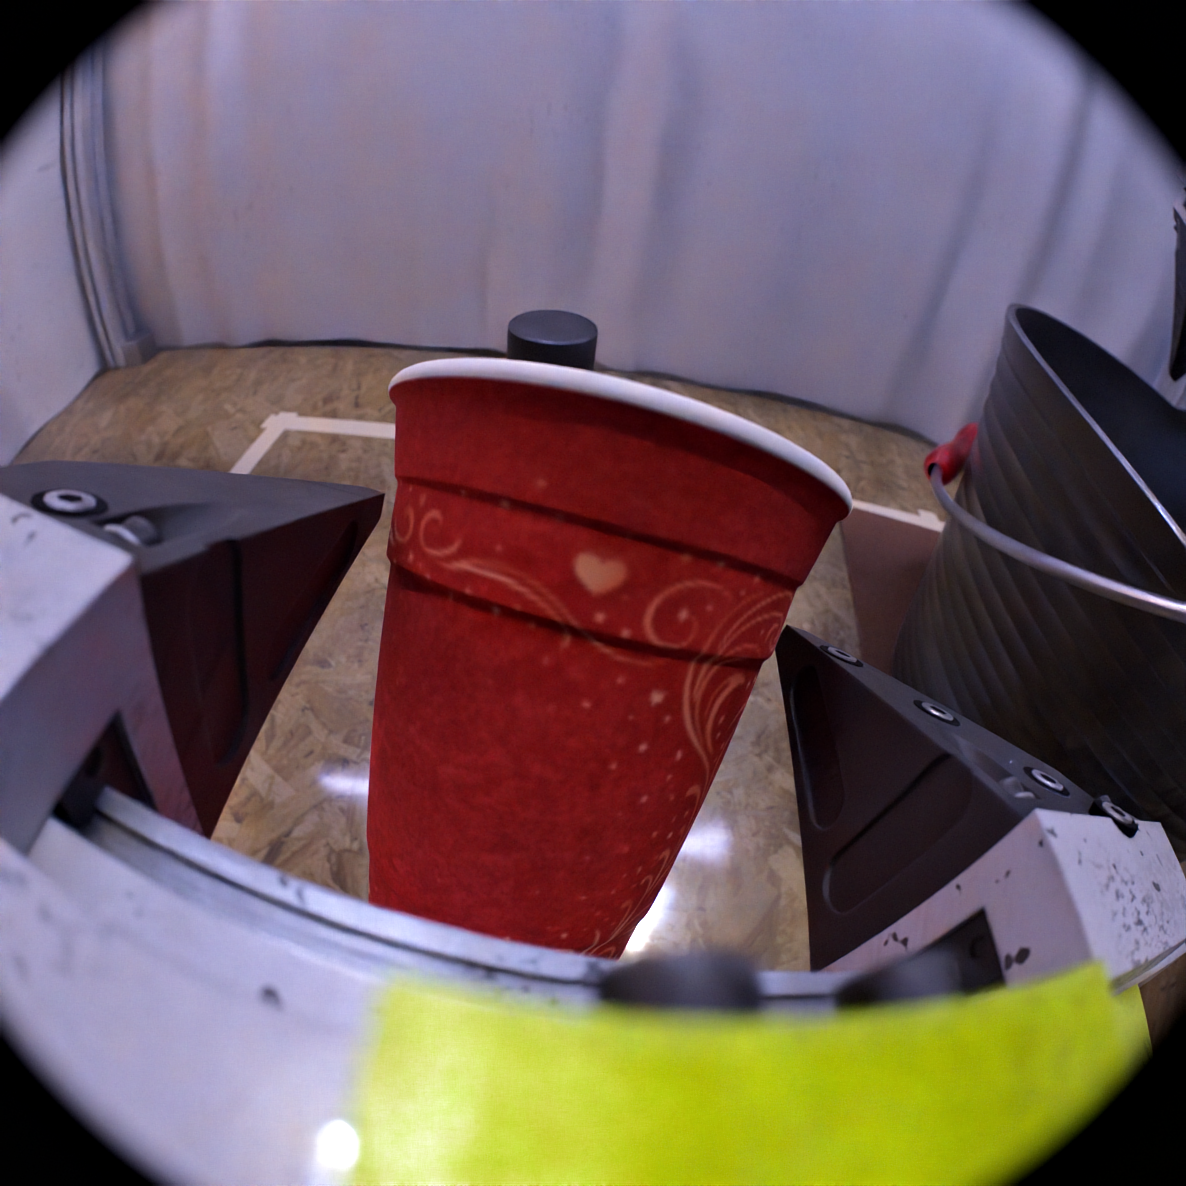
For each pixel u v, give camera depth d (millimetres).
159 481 52
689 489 63
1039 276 397
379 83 357
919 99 305
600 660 68
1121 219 301
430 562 72
